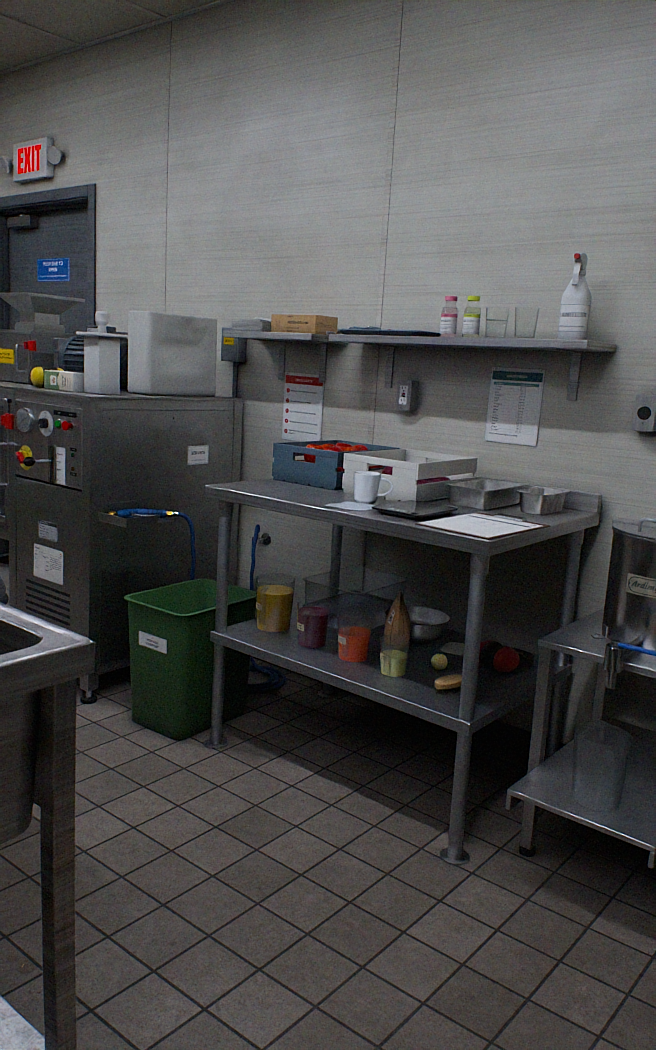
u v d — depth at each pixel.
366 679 2.418
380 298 3.049
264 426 3.484
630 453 2.535
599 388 2.575
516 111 2.658
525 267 2.689
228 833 2.308
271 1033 1.625
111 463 3.002
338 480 2.717
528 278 2.686
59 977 1.227
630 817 1.992
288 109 3.236
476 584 2.112
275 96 3.270
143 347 3.180
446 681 2.346
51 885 1.199
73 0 3.438
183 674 2.784
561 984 1.803
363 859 2.225
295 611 3.034
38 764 1.282
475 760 2.825
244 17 3.330
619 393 2.539
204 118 3.523
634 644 2.096
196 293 3.660
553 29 2.555
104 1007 1.662
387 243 3.010
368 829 2.368
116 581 3.103
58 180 4.203
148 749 2.766
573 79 2.533
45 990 1.245
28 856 2.151
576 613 2.694
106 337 3.004
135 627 2.878
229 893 2.052
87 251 4.094
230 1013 1.670
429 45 2.827
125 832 2.285
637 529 2.180
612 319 2.531
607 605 2.229
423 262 2.924
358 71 3.017
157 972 1.771
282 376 3.385
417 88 2.873
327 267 3.192
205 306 3.633
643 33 2.390
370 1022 1.668
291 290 3.316
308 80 3.161
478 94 2.733
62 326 3.636
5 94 4.428
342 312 3.167
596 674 2.673
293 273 3.301
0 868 2.092
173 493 3.249
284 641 2.703
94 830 2.286
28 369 3.449
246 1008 1.686
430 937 1.935
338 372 3.208
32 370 3.221
